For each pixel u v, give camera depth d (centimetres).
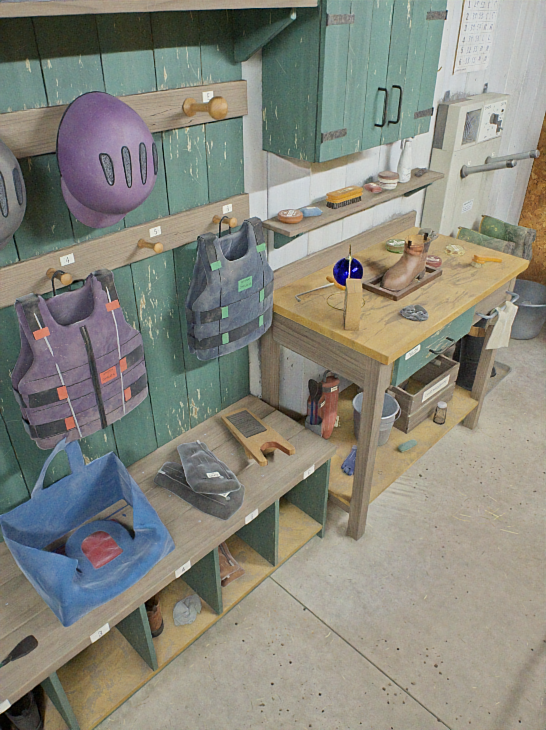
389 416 223.1
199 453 178.0
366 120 164.3
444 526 220.4
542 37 274.4
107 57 123.9
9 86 111.9
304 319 182.9
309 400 210.9
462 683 170.2
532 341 335.0
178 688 168.8
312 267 208.8
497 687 169.2
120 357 144.0
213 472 167.8
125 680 163.1
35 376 130.0
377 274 209.8
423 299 193.5
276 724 160.6
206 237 153.7
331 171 198.3
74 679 163.1
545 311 323.2
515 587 197.8
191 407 191.4
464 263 218.7
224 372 196.8
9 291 127.1
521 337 333.9
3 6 84.1
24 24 109.3
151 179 120.9
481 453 254.8
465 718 161.9
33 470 154.0
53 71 116.8
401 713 163.1
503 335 216.1
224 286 161.2
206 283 168.1
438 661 176.0
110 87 127.1
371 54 154.5
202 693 167.7
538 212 337.6
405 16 158.4
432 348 188.1
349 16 142.5
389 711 163.6
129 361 147.4
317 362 190.3
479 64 240.0
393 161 223.5
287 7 130.2
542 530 218.7
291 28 145.3
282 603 192.7
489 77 252.1
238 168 164.4
